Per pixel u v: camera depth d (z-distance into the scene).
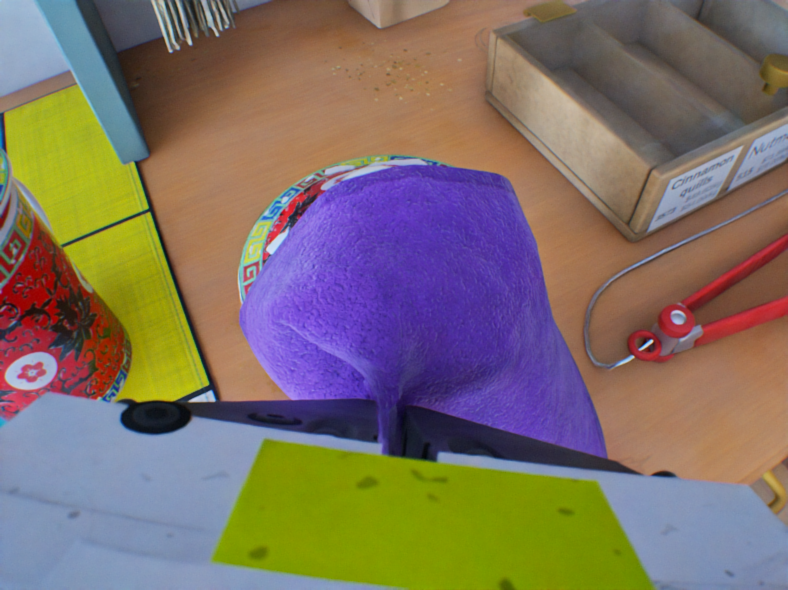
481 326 0.134
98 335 0.247
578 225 0.319
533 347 0.152
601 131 0.291
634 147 0.279
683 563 0.054
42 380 0.224
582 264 0.304
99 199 0.344
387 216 0.134
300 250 0.133
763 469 0.240
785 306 0.260
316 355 0.131
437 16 0.447
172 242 0.324
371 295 0.117
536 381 0.159
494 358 0.138
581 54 0.371
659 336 0.256
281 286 0.125
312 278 0.121
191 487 0.055
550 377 0.166
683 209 0.308
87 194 0.348
